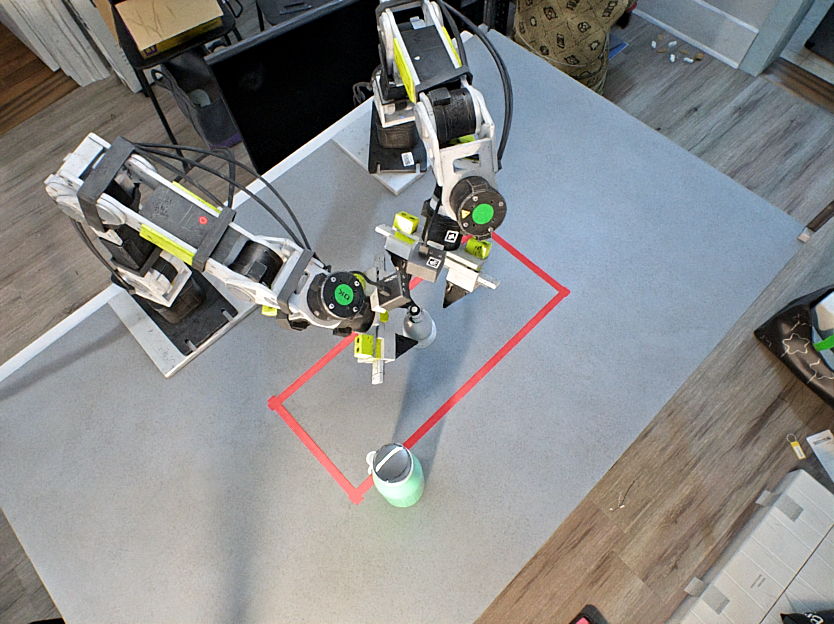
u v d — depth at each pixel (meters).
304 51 1.667
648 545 1.489
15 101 2.360
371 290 0.809
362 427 0.943
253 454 0.932
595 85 1.920
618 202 1.118
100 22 2.081
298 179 1.184
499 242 1.090
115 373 1.009
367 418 0.949
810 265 1.832
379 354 0.796
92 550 0.877
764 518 1.426
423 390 0.966
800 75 2.200
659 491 1.548
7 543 1.572
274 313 0.755
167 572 0.858
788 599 1.340
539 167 1.166
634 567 1.468
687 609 1.359
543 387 0.958
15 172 2.188
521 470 0.899
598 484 1.565
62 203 0.671
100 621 0.832
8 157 2.226
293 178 1.186
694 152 2.061
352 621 0.816
